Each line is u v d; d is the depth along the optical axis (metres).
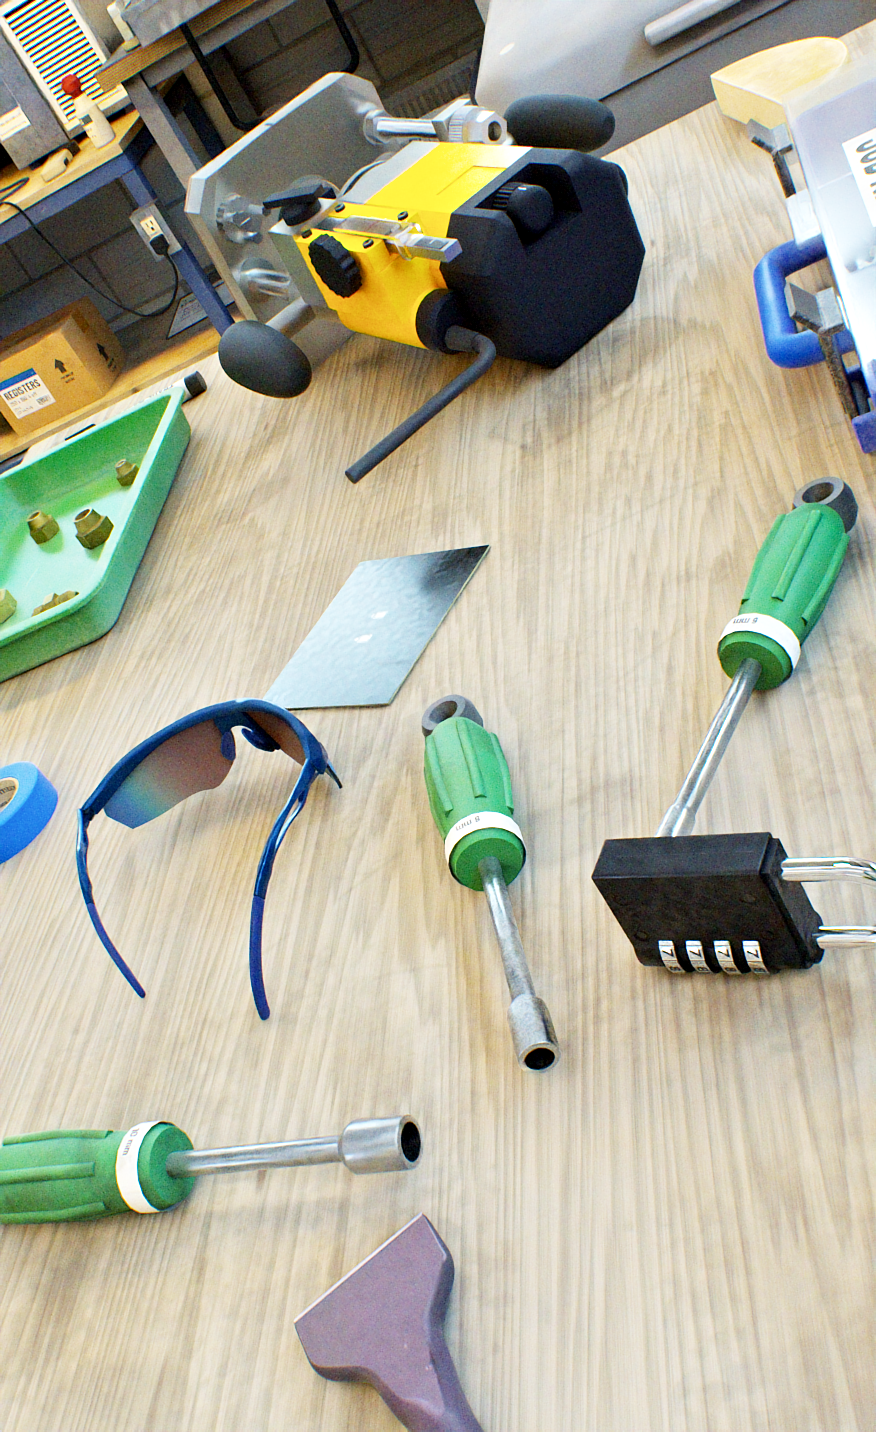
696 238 0.880
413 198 0.849
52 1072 0.573
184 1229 0.472
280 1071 0.506
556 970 0.476
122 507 0.929
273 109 2.972
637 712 0.558
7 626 0.962
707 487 0.656
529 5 1.220
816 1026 0.408
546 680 0.605
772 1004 0.422
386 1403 0.375
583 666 0.599
